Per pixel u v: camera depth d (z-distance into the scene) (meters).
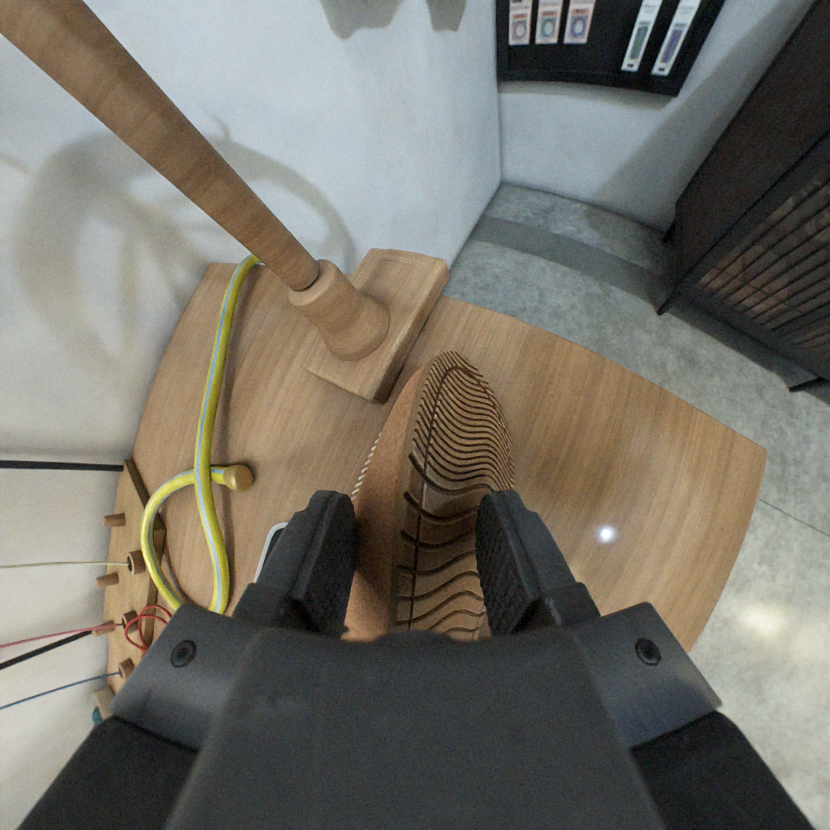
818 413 0.533
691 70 0.315
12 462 0.127
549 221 1.081
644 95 0.445
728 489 0.102
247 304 0.243
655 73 0.349
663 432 0.124
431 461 0.085
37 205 0.098
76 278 0.154
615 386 0.139
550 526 0.136
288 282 0.101
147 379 0.290
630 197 0.853
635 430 0.131
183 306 0.303
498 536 0.069
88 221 0.141
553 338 0.155
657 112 0.468
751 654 0.459
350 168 0.433
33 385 0.146
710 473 0.109
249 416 0.208
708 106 0.364
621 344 0.899
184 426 0.241
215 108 0.178
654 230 0.912
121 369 0.245
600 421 0.138
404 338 0.159
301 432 0.189
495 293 1.082
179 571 0.211
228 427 0.215
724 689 0.459
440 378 0.094
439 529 0.087
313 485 0.179
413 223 0.750
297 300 0.111
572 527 0.132
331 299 0.115
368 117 0.373
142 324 0.253
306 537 0.061
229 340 0.239
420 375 0.097
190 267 0.284
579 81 0.495
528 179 1.098
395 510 0.080
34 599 0.159
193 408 0.240
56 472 0.184
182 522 0.219
